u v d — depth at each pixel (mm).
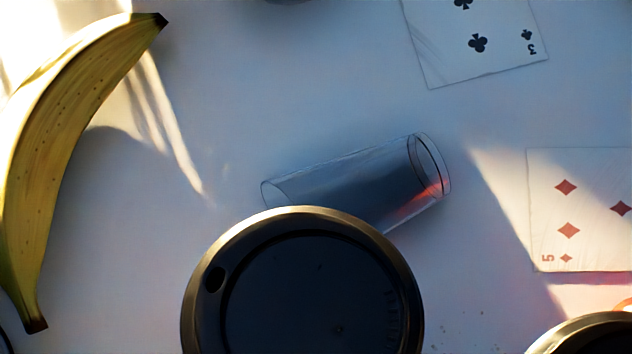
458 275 601
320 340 469
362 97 635
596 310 594
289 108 634
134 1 657
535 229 607
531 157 620
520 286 599
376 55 642
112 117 635
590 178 616
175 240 612
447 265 603
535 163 619
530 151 621
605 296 596
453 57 640
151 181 623
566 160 619
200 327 466
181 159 626
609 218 608
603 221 608
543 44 640
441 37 644
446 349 590
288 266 479
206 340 464
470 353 589
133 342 595
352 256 480
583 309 594
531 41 641
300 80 639
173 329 597
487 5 649
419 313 477
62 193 622
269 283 477
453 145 624
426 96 634
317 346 469
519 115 628
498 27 645
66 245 613
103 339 596
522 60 638
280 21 651
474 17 647
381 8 651
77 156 629
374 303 474
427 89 635
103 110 637
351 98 635
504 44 641
